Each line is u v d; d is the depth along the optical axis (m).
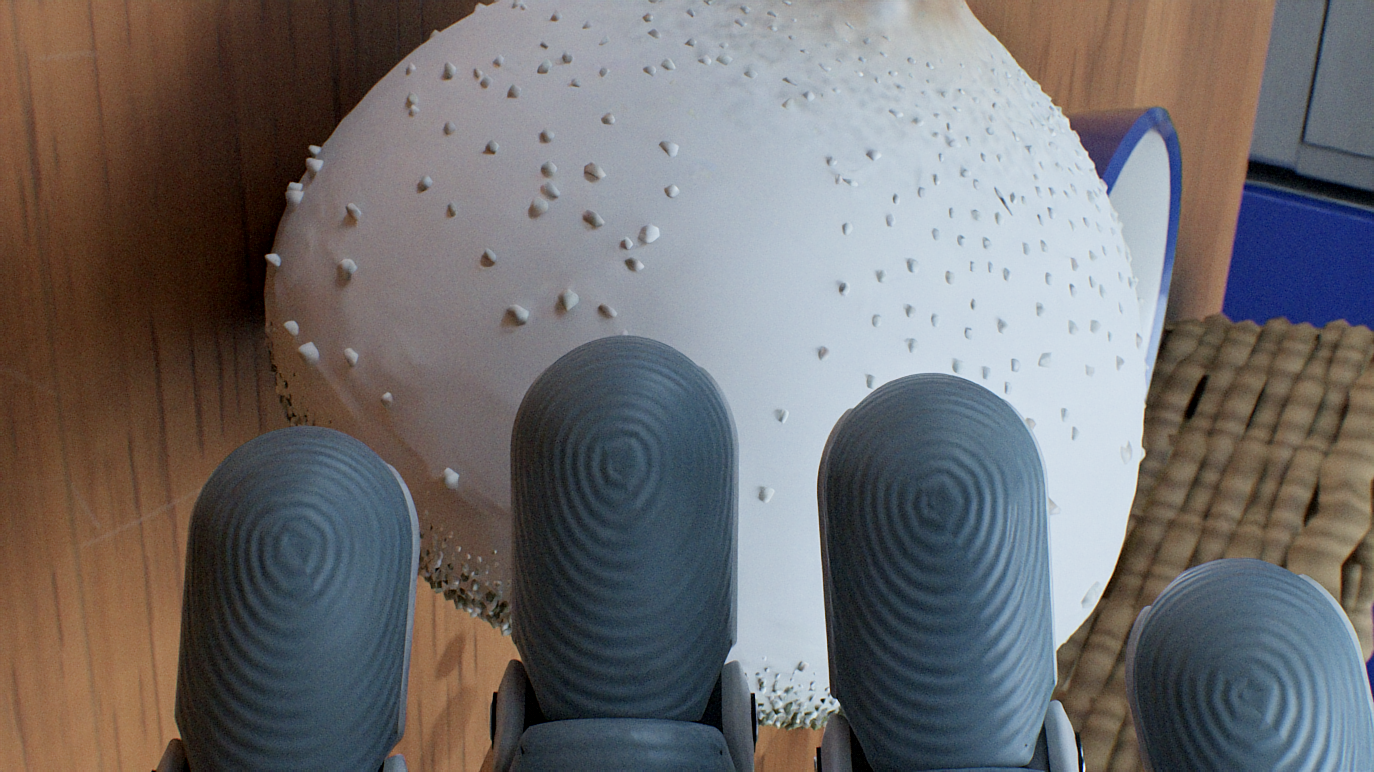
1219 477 0.570
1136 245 0.414
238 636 0.148
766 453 0.169
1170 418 0.585
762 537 0.170
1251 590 0.130
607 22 0.182
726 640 0.156
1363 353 0.593
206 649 0.149
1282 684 0.128
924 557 0.143
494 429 0.171
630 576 0.151
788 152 0.174
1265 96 2.220
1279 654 0.128
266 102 0.197
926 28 0.184
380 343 0.177
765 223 0.171
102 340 0.184
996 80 0.186
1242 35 0.621
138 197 0.183
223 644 0.148
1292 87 2.205
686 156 0.173
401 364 0.175
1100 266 0.186
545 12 0.186
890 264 0.173
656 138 0.174
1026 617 0.145
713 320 0.169
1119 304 0.188
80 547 0.188
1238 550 0.542
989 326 0.176
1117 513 0.191
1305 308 2.279
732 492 0.155
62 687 0.191
